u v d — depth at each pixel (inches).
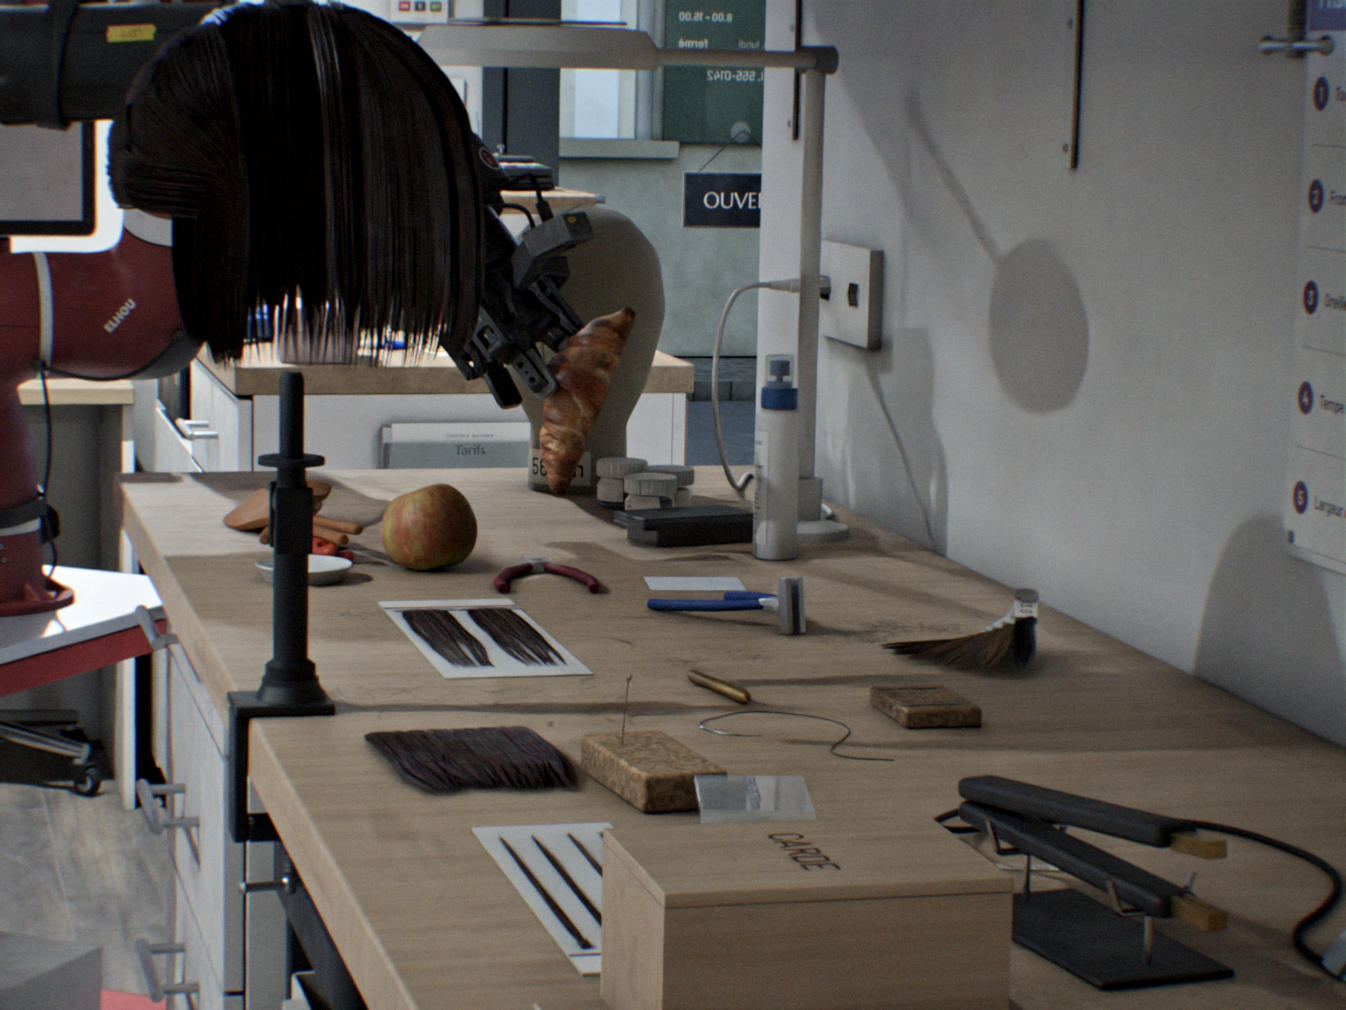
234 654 83.58
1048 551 94.20
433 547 96.88
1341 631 75.36
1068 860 57.60
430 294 73.44
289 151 71.47
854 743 74.30
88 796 216.14
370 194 72.22
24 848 201.77
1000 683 81.91
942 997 48.28
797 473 101.21
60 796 215.97
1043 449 94.49
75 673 127.81
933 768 71.84
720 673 82.43
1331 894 60.96
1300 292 76.91
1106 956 56.36
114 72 94.95
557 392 98.51
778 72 121.61
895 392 108.17
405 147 72.53
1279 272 78.41
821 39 116.03
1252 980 55.62
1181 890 55.13
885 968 47.97
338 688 79.41
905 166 106.77
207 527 105.69
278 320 72.21
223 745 100.80
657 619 90.18
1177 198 84.49
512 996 53.72
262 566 94.82
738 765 71.71
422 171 73.08
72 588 134.51
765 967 47.48
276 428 160.68
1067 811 57.50
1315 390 76.18
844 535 106.28
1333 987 55.30
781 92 121.24
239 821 76.39
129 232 127.53
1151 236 86.25
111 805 213.72
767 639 87.43
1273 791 70.28
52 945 135.97
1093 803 57.45
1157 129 85.74
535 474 116.12
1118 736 75.72
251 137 71.50
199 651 87.71
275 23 72.66
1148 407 86.62
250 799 100.81
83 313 127.12
